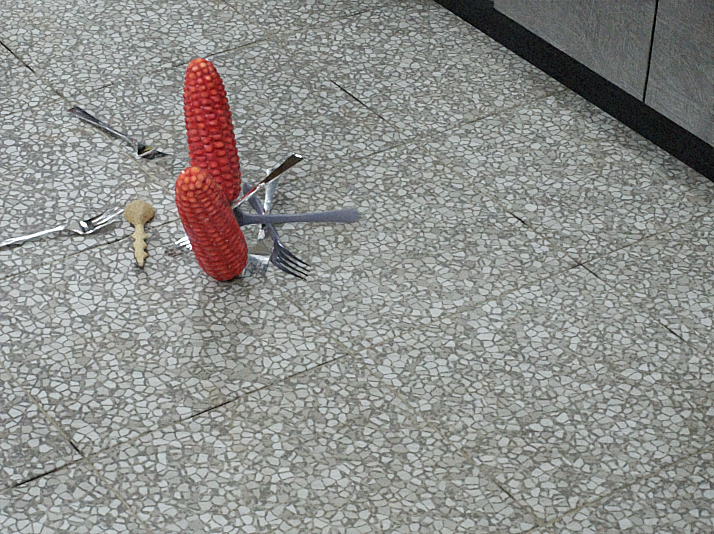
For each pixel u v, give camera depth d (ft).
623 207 7.526
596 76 8.090
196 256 6.912
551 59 8.303
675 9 7.329
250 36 8.550
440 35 8.624
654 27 7.476
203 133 7.269
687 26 7.302
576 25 7.835
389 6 8.835
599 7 7.686
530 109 8.118
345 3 8.842
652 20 7.456
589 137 7.949
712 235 7.387
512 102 8.159
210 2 8.801
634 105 7.945
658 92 7.546
